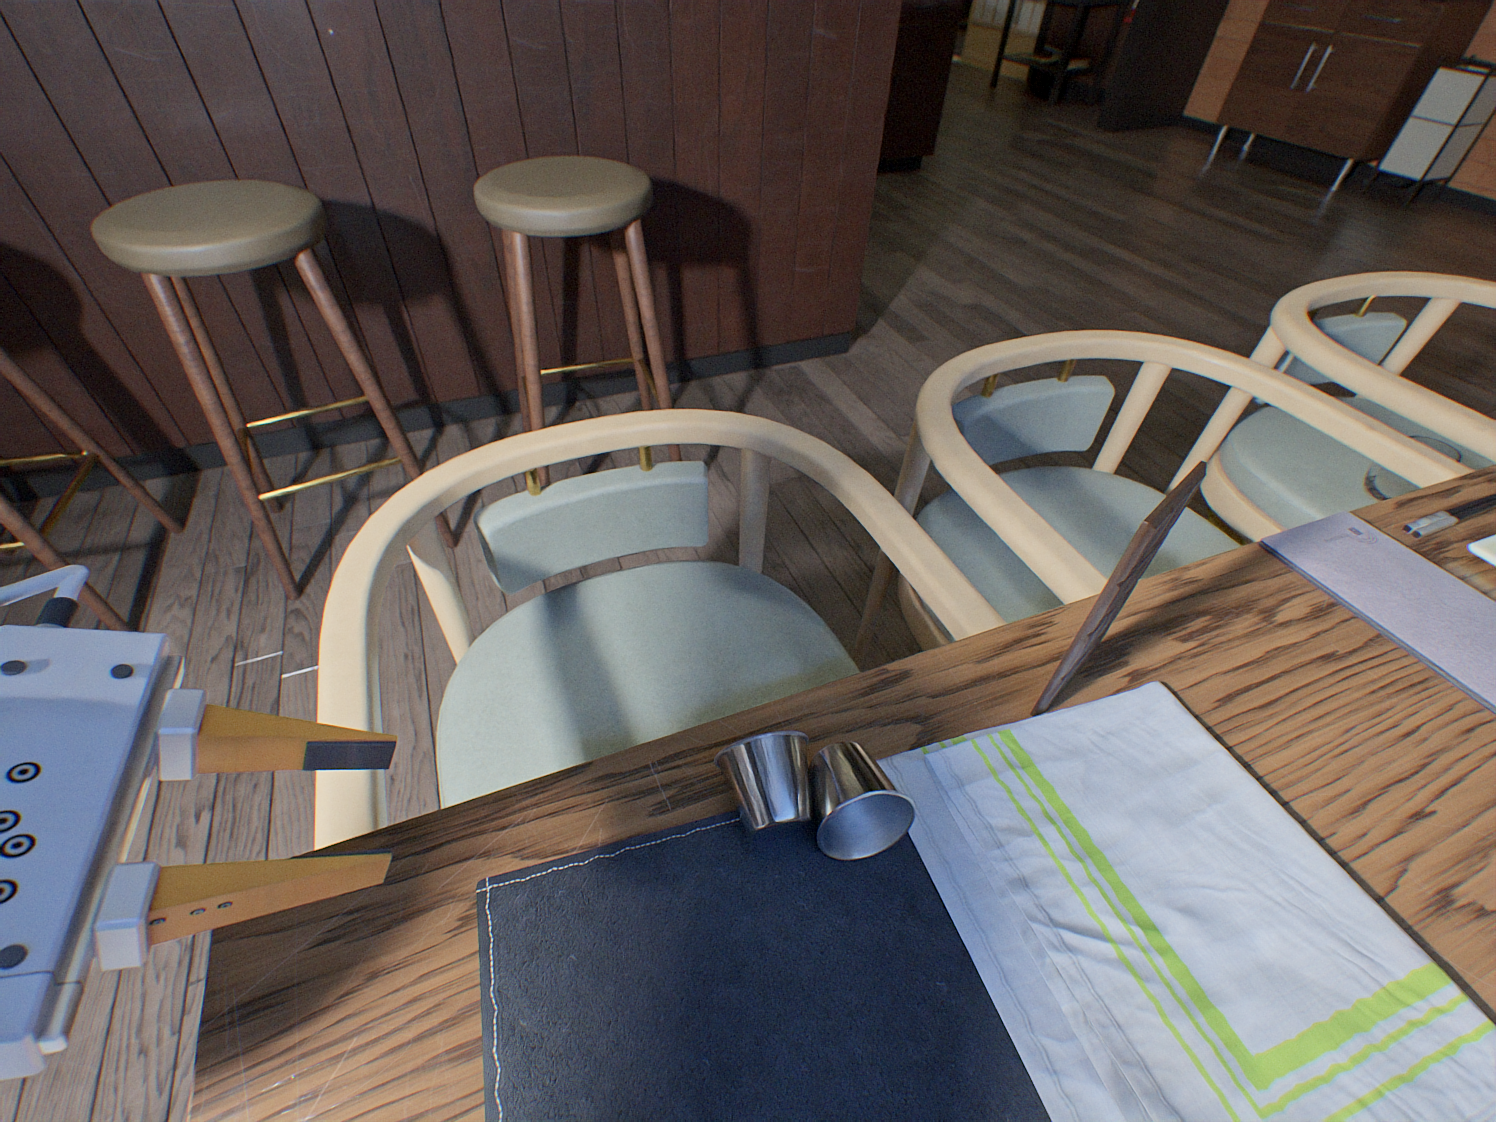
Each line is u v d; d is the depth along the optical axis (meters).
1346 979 0.343
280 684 1.373
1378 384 0.964
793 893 0.368
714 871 0.376
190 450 1.813
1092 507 1.102
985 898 0.365
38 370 1.565
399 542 0.711
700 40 1.609
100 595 1.383
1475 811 0.413
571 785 0.415
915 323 2.571
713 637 0.897
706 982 0.337
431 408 1.977
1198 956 0.349
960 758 0.420
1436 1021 0.330
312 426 1.887
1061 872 0.373
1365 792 0.420
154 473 1.818
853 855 0.380
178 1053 0.941
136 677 0.257
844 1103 0.304
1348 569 0.552
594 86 1.592
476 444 1.966
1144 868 0.380
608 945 0.348
